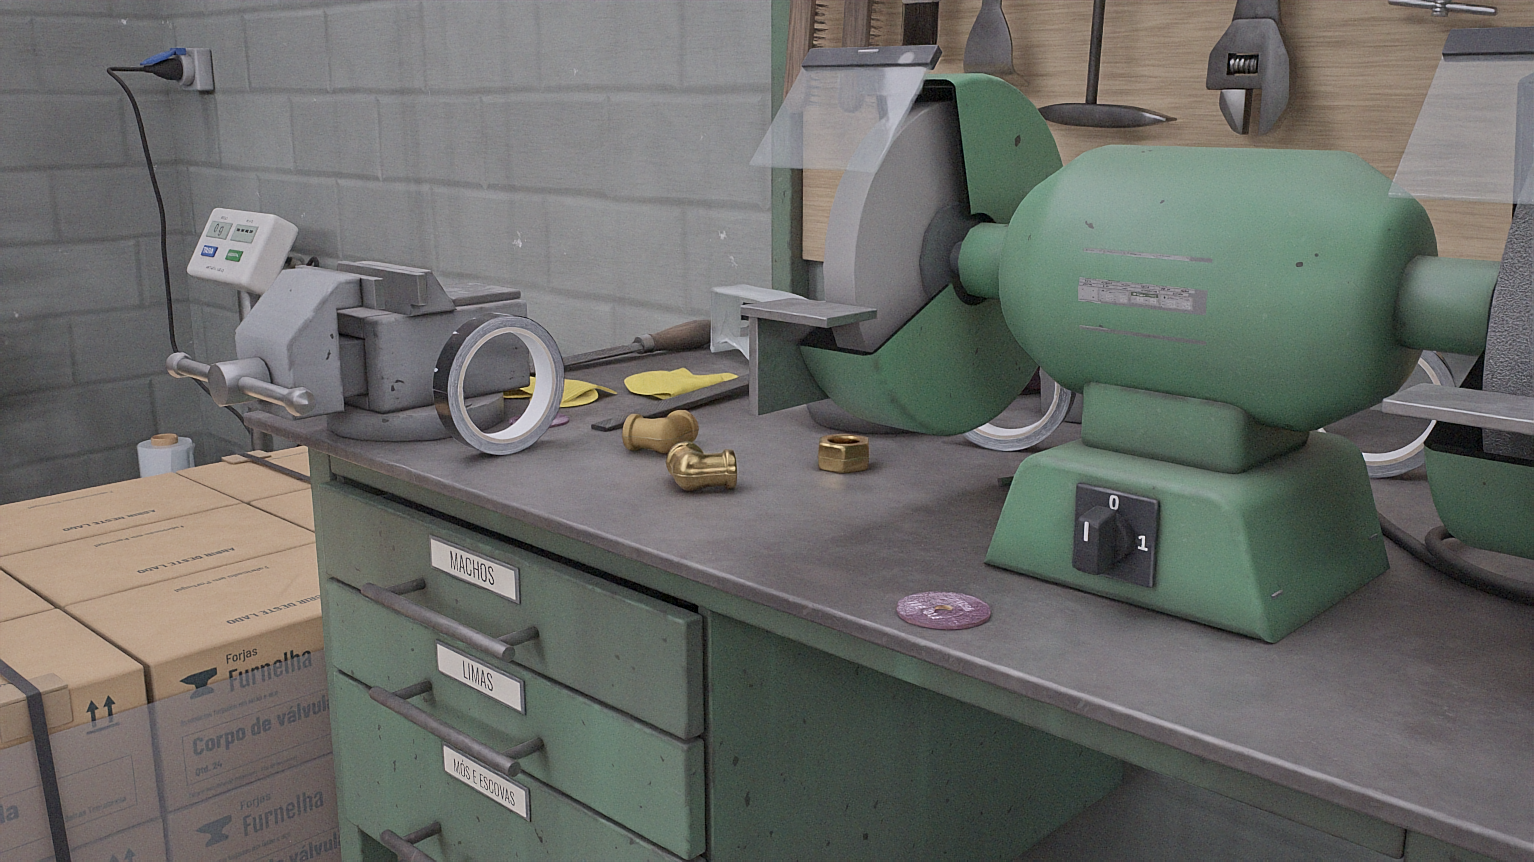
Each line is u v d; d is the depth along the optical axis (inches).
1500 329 23.16
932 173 34.29
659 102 71.61
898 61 31.75
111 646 53.31
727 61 67.74
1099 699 25.29
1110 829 59.71
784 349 33.85
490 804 43.15
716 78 68.46
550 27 76.70
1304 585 29.03
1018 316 31.45
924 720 43.45
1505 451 23.85
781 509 36.77
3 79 102.75
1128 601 29.74
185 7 106.90
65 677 50.50
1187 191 28.55
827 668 39.40
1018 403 49.18
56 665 51.56
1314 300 26.63
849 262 32.76
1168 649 27.51
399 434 43.86
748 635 36.69
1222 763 23.69
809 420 46.71
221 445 116.04
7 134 103.53
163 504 71.67
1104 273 29.22
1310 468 30.31
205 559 63.21
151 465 108.72
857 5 57.10
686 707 35.59
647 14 71.11
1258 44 46.05
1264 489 28.70
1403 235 27.00
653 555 33.51
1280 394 27.66
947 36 57.10
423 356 44.47
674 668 35.58
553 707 39.77
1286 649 27.50
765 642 37.24
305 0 94.35
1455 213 44.68
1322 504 30.21
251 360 41.97
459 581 42.17
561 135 77.66
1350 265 26.49
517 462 41.49
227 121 105.31
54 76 105.24
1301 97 47.47
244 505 71.46
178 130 111.45
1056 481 30.44
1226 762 23.62
